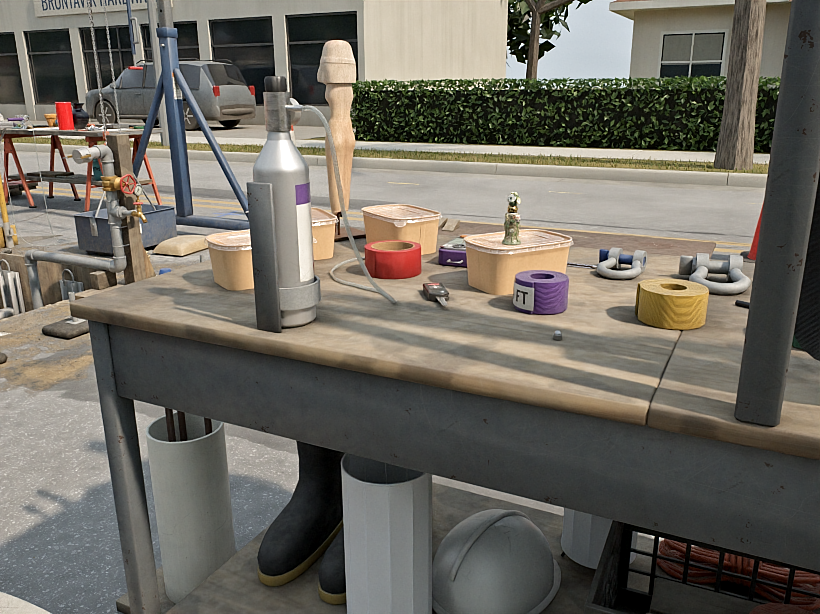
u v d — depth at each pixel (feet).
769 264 2.125
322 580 4.375
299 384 3.192
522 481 2.805
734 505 2.450
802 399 2.452
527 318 3.330
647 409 2.418
